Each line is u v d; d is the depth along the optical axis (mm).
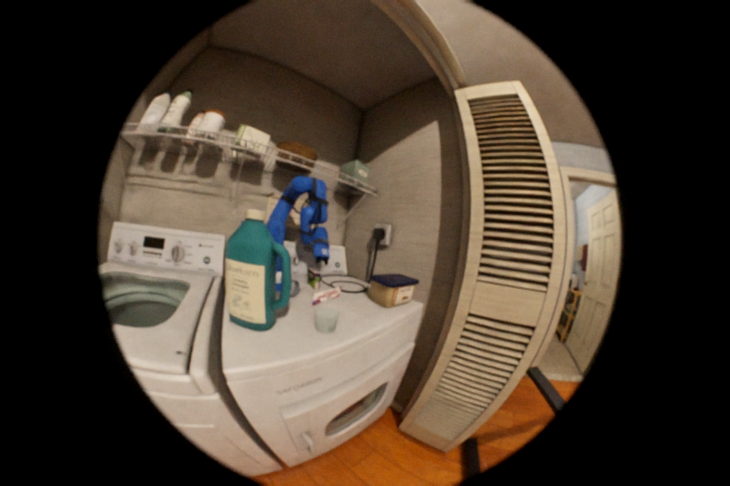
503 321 340
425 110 735
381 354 411
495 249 402
